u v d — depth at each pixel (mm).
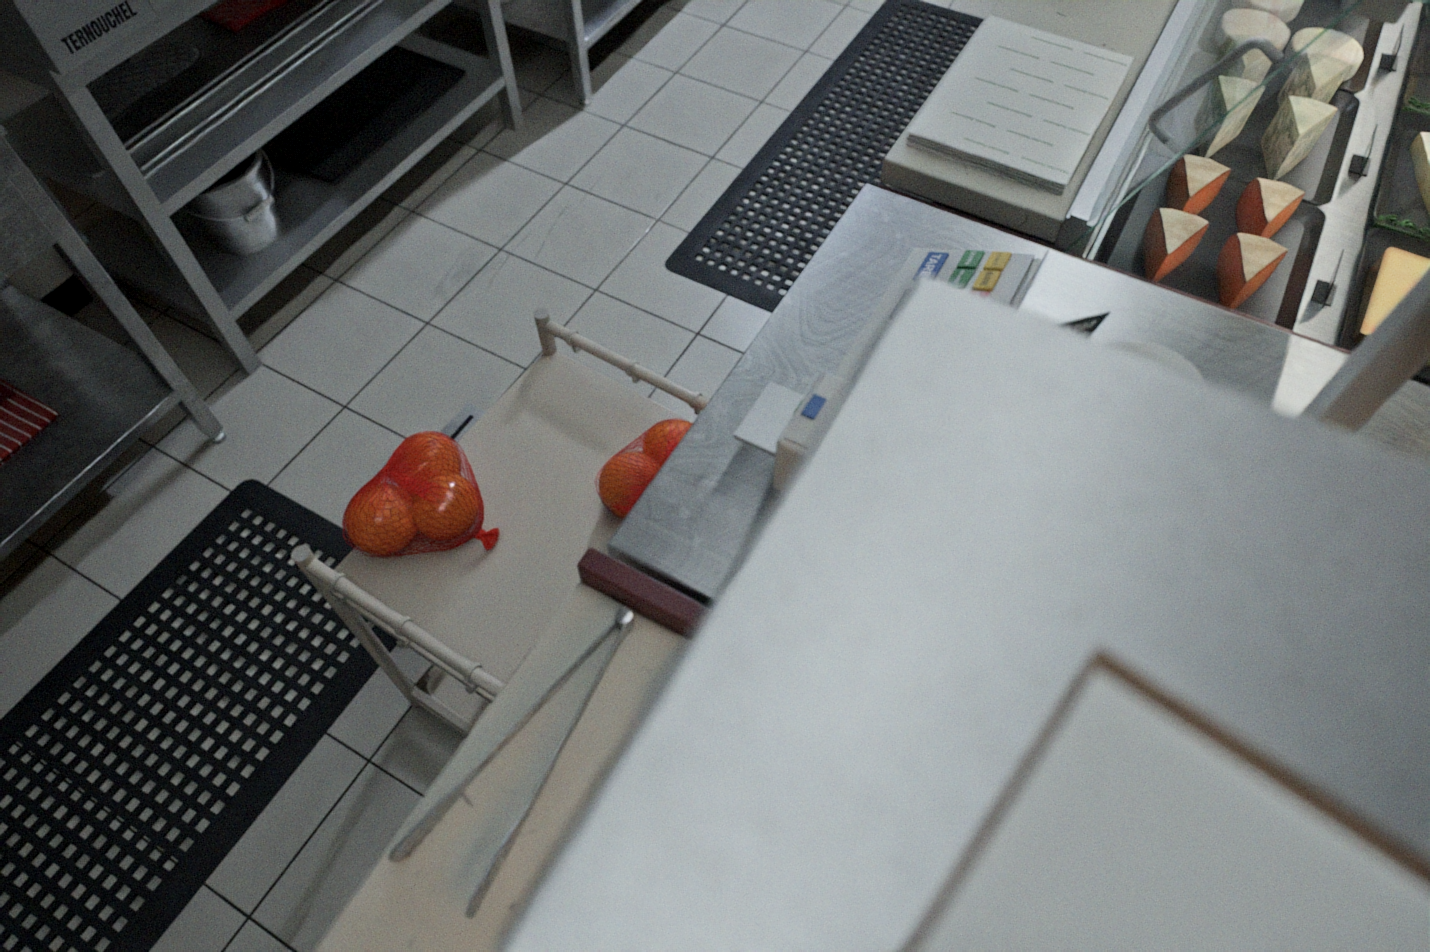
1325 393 734
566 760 784
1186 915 260
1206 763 283
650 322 2271
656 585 842
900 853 272
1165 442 354
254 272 2117
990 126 1227
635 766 286
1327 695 298
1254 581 321
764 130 2685
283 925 1530
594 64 2867
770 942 259
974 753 288
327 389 2157
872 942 259
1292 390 1004
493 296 2321
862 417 361
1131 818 274
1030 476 345
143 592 1860
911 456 350
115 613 1837
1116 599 317
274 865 1582
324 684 1751
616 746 791
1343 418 710
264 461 2045
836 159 2598
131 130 1926
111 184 1832
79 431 1844
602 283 2345
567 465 1434
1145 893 263
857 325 1058
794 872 269
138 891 1551
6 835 1601
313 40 2076
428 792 771
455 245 2422
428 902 724
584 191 2539
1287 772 282
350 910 721
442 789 771
